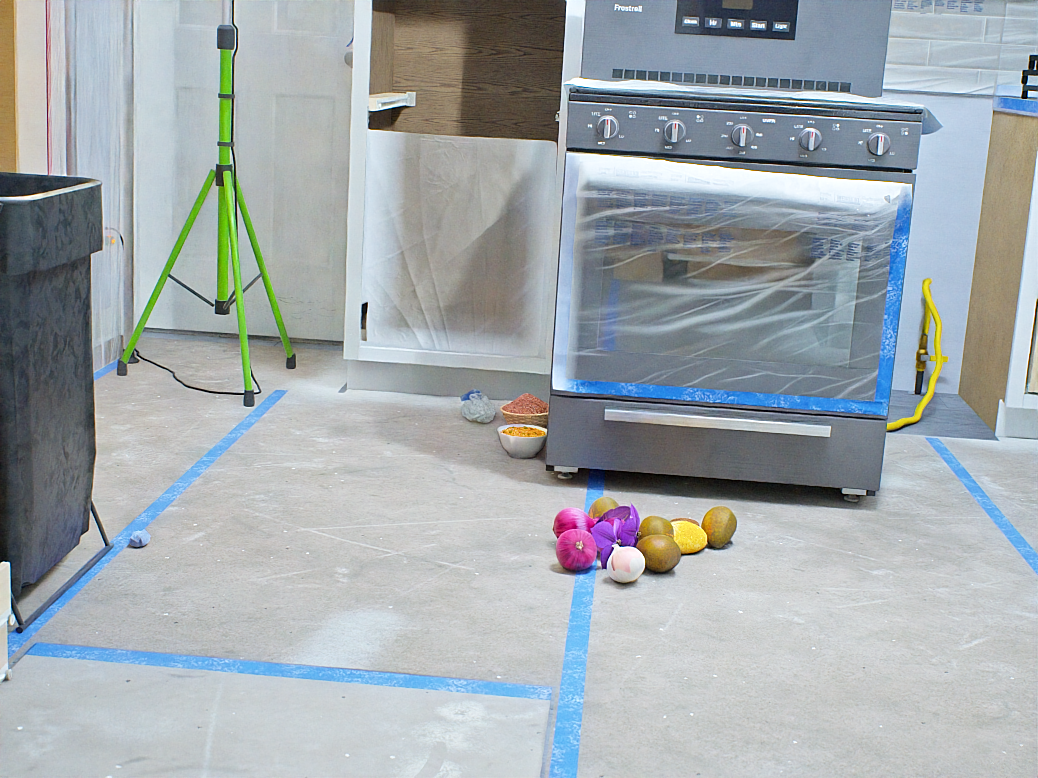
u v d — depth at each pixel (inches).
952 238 182.28
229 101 162.88
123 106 171.10
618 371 133.48
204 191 165.12
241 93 189.07
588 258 131.47
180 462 137.66
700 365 132.74
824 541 125.39
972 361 179.88
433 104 183.79
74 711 86.60
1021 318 159.90
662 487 138.45
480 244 163.15
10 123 188.91
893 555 122.79
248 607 103.79
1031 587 116.97
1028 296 159.35
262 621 101.46
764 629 105.15
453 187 161.61
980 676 99.08
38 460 99.46
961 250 182.50
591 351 133.28
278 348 190.25
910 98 179.19
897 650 102.72
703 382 133.05
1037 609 112.20
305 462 139.96
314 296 193.87
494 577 112.42
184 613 102.08
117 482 130.54
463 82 182.92
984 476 148.58
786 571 117.44
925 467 150.71
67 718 85.67
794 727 89.87
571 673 95.82
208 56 188.40
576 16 157.05
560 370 133.80
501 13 180.80
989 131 179.25
